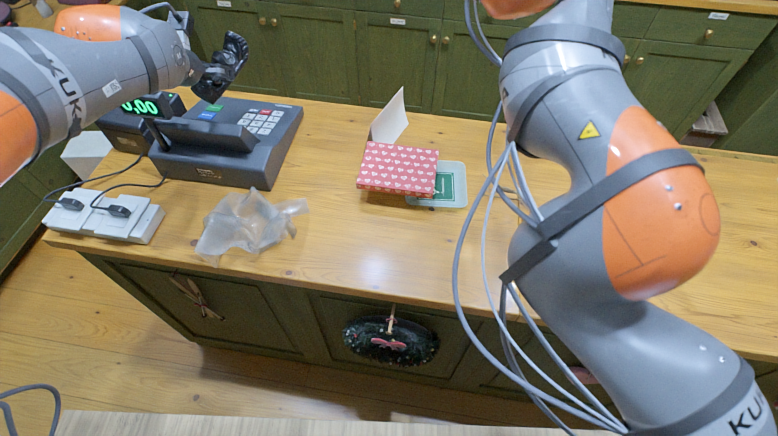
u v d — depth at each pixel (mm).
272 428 847
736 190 1073
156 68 610
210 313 1257
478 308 878
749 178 1097
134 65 576
